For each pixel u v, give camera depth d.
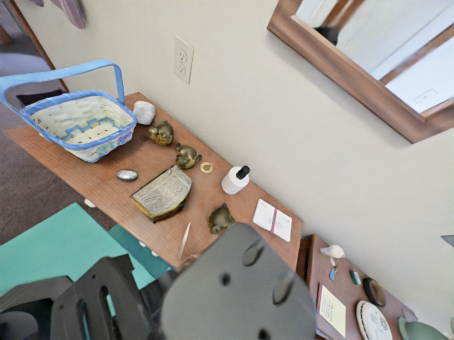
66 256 0.379
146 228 0.371
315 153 0.415
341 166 0.401
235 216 0.489
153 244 0.360
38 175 0.929
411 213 0.387
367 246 0.549
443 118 0.243
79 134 0.408
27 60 1.295
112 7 0.443
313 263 0.543
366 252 0.573
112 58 0.595
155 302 0.102
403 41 0.218
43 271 0.352
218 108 0.486
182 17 0.362
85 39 0.604
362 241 0.546
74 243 0.397
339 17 0.234
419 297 0.586
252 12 0.291
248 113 0.441
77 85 0.939
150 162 0.465
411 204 0.373
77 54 0.707
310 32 0.258
